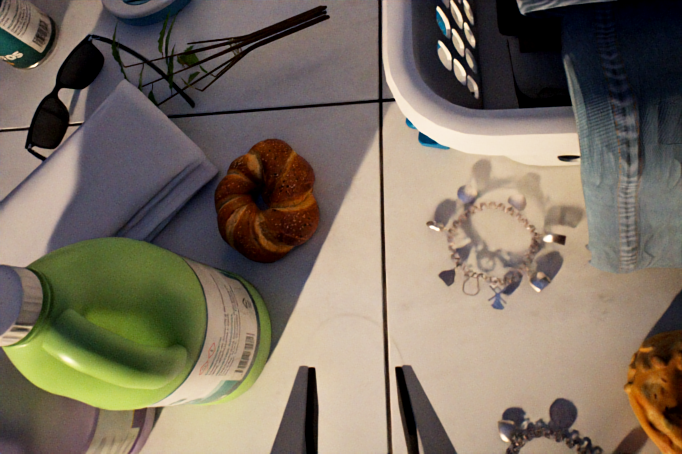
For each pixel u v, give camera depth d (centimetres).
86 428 54.2
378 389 58.0
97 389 46.7
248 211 64.5
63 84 77.8
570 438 52.3
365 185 64.4
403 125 65.2
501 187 60.1
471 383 55.8
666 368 49.5
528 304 56.3
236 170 66.8
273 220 62.7
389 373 58.1
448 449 15.7
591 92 38.5
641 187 39.9
